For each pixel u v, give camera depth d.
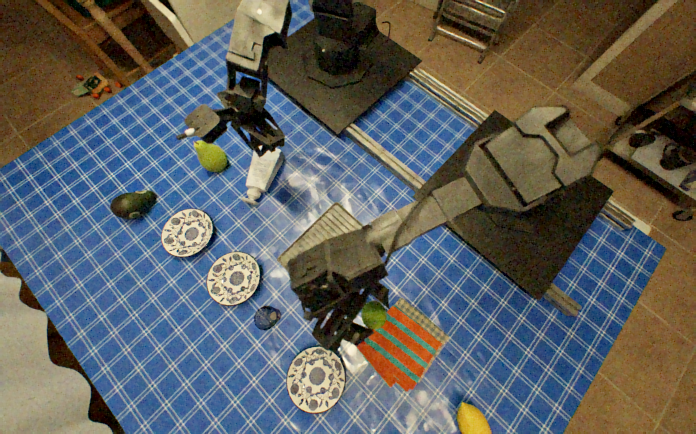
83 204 0.657
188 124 0.397
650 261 0.631
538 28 1.970
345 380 0.519
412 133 0.736
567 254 0.596
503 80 1.806
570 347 0.569
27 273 0.602
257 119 0.468
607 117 1.720
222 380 0.541
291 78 0.745
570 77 1.823
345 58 0.697
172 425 0.516
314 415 0.524
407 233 0.295
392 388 0.540
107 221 0.644
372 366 0.551
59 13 1.199
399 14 1.995
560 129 0.280
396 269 0.617
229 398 0.531
